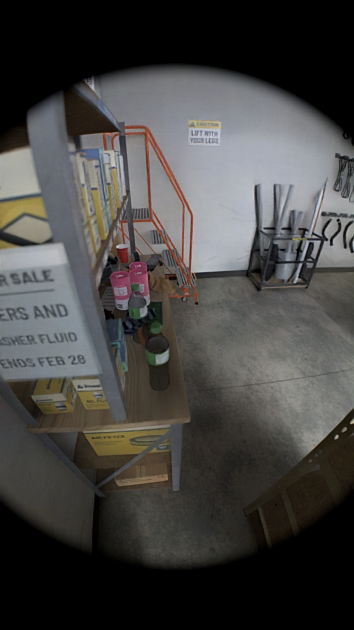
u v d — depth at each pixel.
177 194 2.398
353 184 2.550
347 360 1.918
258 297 2.785
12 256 0.300
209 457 1.322
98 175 0.481
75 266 0.328
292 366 1.889
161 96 1.889
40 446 0.648
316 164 2.392
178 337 2.203
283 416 1.523
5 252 0.298
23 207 0.308
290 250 2.705
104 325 0.427
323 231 2.834
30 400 0.621
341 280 3.180
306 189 2.575
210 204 2.605
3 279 0.319
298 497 0.655
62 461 0.771
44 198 0.266
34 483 0.572
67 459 0.761
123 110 1.934
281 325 2.339
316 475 0.707
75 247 0.311
